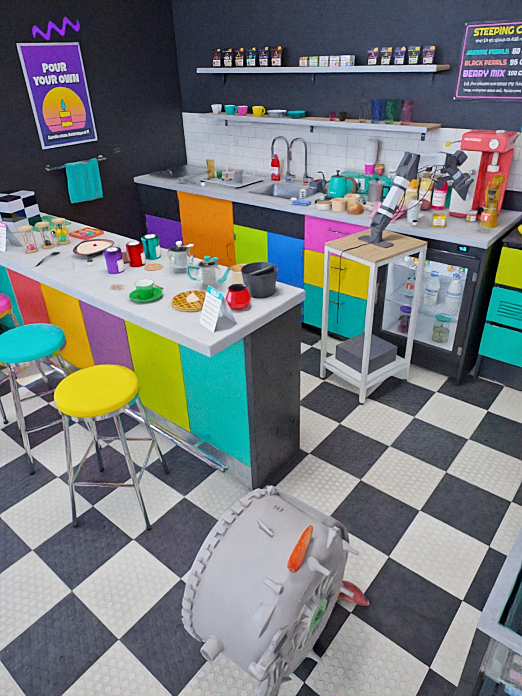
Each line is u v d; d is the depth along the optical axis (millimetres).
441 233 2680
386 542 2101
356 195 3191
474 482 2370
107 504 2330
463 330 2858
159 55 3994
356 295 3227
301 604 1455
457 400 2913
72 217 3837
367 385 2849
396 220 2898
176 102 4253
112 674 1695
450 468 2452
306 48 3383
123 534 2182
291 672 1573
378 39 3067
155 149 4233
